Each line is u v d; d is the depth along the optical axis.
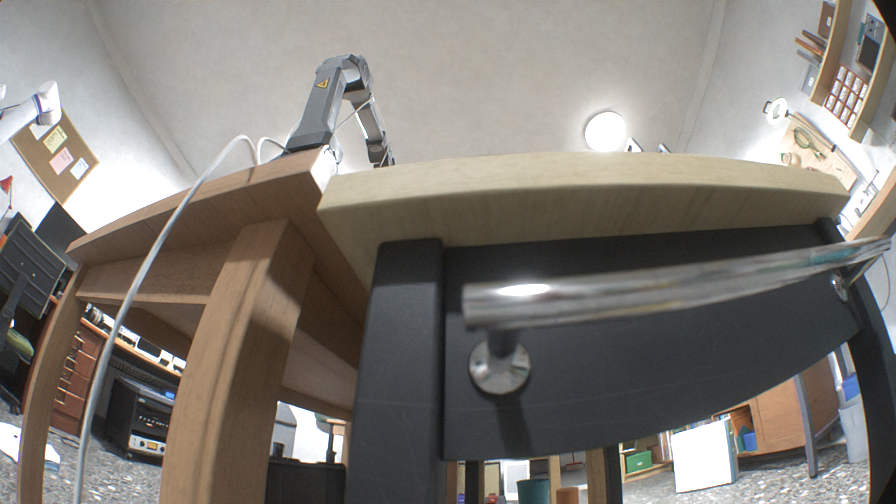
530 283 0.076
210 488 0.098
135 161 1.748
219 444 0.117
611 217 0.151
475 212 0.154
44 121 0.499
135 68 1.395
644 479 1.732
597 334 0.129
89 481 0.353
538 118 2.128
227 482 0.111
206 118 2.017
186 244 0.257
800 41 0.411
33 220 0.722
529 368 0.123
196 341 0.160
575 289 0.072
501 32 1.594
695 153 1.905
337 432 2.420
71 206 1.094
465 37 1.643
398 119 2.198
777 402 0.736
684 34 1.282
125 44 1.165
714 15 1.040
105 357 0.073
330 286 0.313
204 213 0.218
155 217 0.219
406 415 0.111
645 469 1.843
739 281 0.062
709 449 1.022
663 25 1.288
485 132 2.275
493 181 0.146
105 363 0.072
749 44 0.880
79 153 1.101
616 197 0.139
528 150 2.390
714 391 0.094
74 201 1.120
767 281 0.059
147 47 1.289
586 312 0.070
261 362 0.172
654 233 0.159
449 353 0.138
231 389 0.139
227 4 1.250
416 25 1.580
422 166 0.164
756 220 0.138
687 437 1.199
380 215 0.158
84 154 1.156
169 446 0.111
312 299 0.281
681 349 0.113
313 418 3.016
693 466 1.058
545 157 0.153
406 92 2.005
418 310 0.142
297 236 0.235
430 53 1.750
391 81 1.929
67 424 0.557
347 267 0.281
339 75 0.420
